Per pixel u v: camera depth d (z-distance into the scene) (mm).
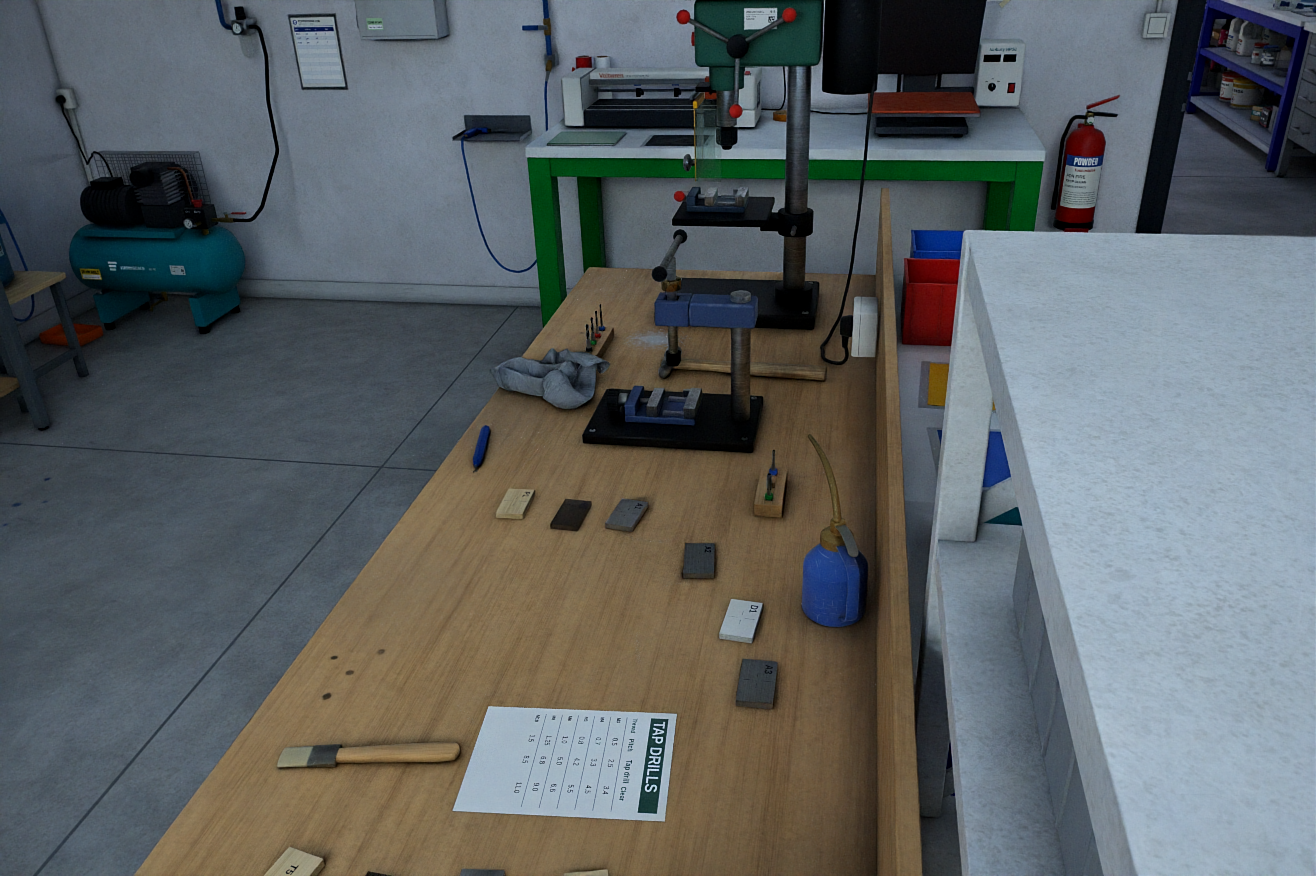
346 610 1312
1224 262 727
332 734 1116
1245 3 7057
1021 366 582
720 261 4587
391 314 4812
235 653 2656
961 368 834
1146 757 321
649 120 3923
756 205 2121
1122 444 498
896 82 4111
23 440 3779
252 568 2995
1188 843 292
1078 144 3949
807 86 1964
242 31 4381
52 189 4746
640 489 1555
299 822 1010
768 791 1025
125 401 4052
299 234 4897
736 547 1409
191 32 4534
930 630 958
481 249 4766
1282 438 498
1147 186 4116
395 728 1121
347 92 4533
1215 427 511
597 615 1286
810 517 1470
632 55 4245
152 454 3647
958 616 815
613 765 1062
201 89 4648
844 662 1192
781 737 1090
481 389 4040
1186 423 515
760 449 1653
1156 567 409
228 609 2824
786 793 1022
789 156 2028
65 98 4742
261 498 3350
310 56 4485
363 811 1020
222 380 4201
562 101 4383
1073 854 577
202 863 971
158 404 4017
